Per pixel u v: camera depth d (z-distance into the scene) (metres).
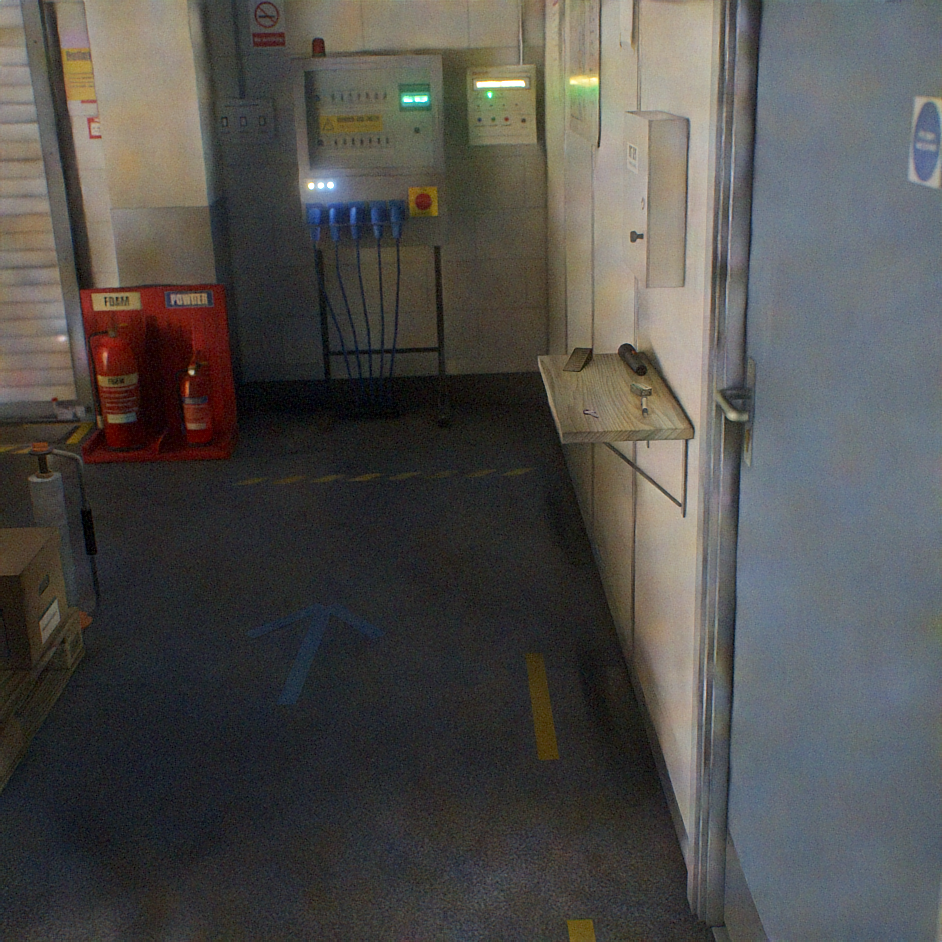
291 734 3.082
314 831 2.696
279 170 5.512
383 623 3.661
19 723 3.011
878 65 1.360
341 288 5.373
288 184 5.532
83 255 5.614
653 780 2.841
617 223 3.244
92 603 3.863
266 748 3.024
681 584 2.484
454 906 2.447
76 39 5.323
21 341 5.683
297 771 2.923
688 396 2.335
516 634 3.565
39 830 2.736
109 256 5.618
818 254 1.602
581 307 4.232
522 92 5.355
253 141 5.422
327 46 5.351
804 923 1.794
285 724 3.128
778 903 1.942
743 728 2.138
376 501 4.655
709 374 2.063
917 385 1.275
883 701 1.415
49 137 5.383
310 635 3.596
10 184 5.460
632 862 2.560
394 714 3.158
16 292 5.610
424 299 5.708
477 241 5.629
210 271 5.245
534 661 3.405
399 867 2.568
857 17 1.424
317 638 3.576
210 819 2.752
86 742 3.079
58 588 3.357
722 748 2.251
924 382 1.256
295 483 4.879
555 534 4.284
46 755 3.029
